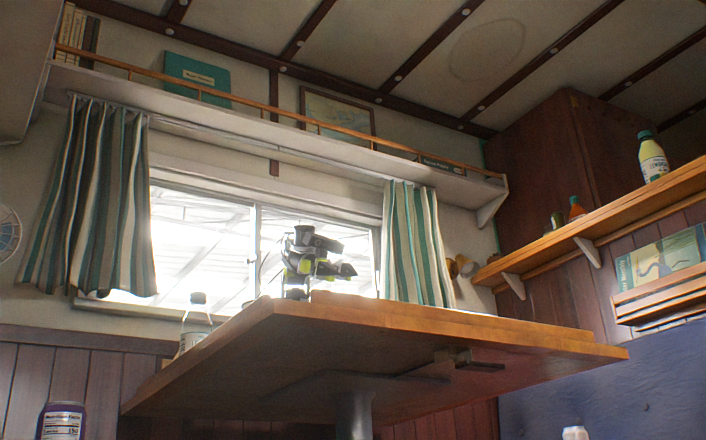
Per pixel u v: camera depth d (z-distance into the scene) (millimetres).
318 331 1054
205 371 1256
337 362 1245
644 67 2528
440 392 1560
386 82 2528
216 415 1684
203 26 2219
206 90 1978
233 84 2286
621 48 2432
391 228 2325
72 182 1707
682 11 2271
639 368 1817
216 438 1737
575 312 2174
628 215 1991
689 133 2991
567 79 2584
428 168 2353
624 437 1803
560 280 2256
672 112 2830
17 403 1530
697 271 1770
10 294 1622
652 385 1769
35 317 1630
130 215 1755
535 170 2564
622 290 1991
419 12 2211
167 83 2108
